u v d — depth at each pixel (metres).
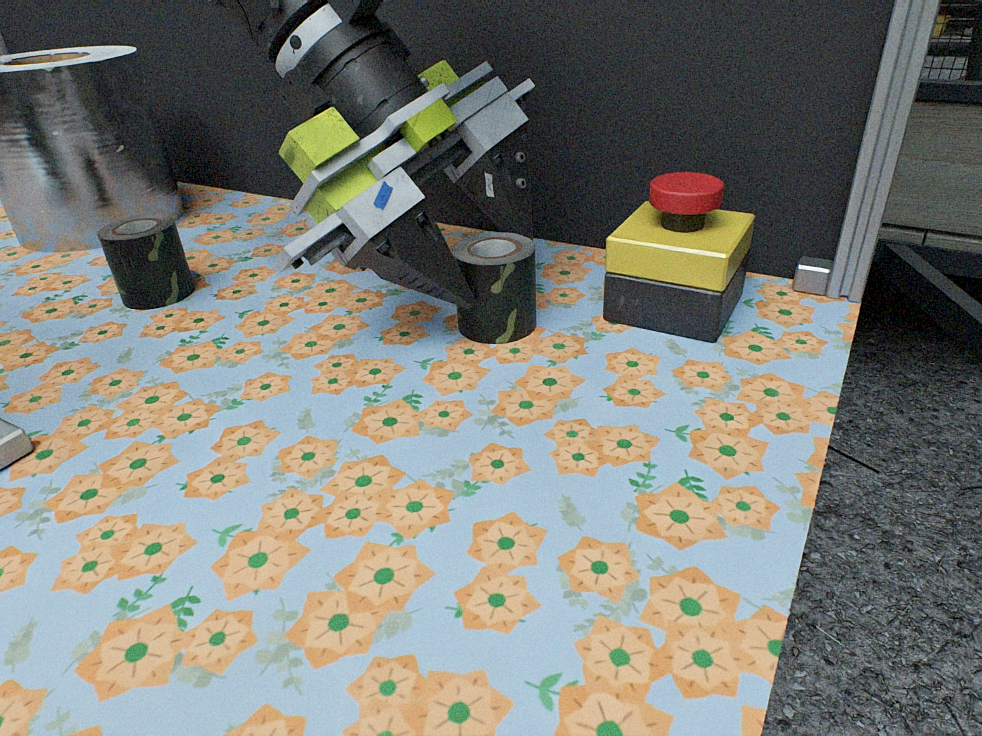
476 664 0.221
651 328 0.397
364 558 0.262
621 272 0.389
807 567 1.263
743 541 0.259
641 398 0.342
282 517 0.283
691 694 0.209
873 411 1.649
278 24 0.339
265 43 0.350
